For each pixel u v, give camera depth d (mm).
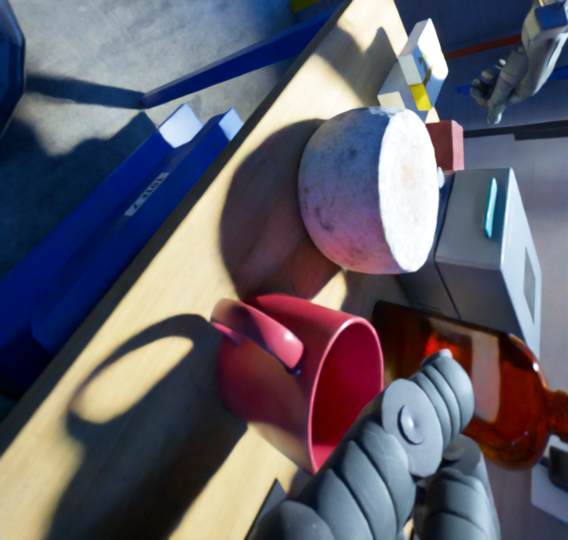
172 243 230
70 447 178
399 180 293
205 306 244
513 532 420
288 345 193
